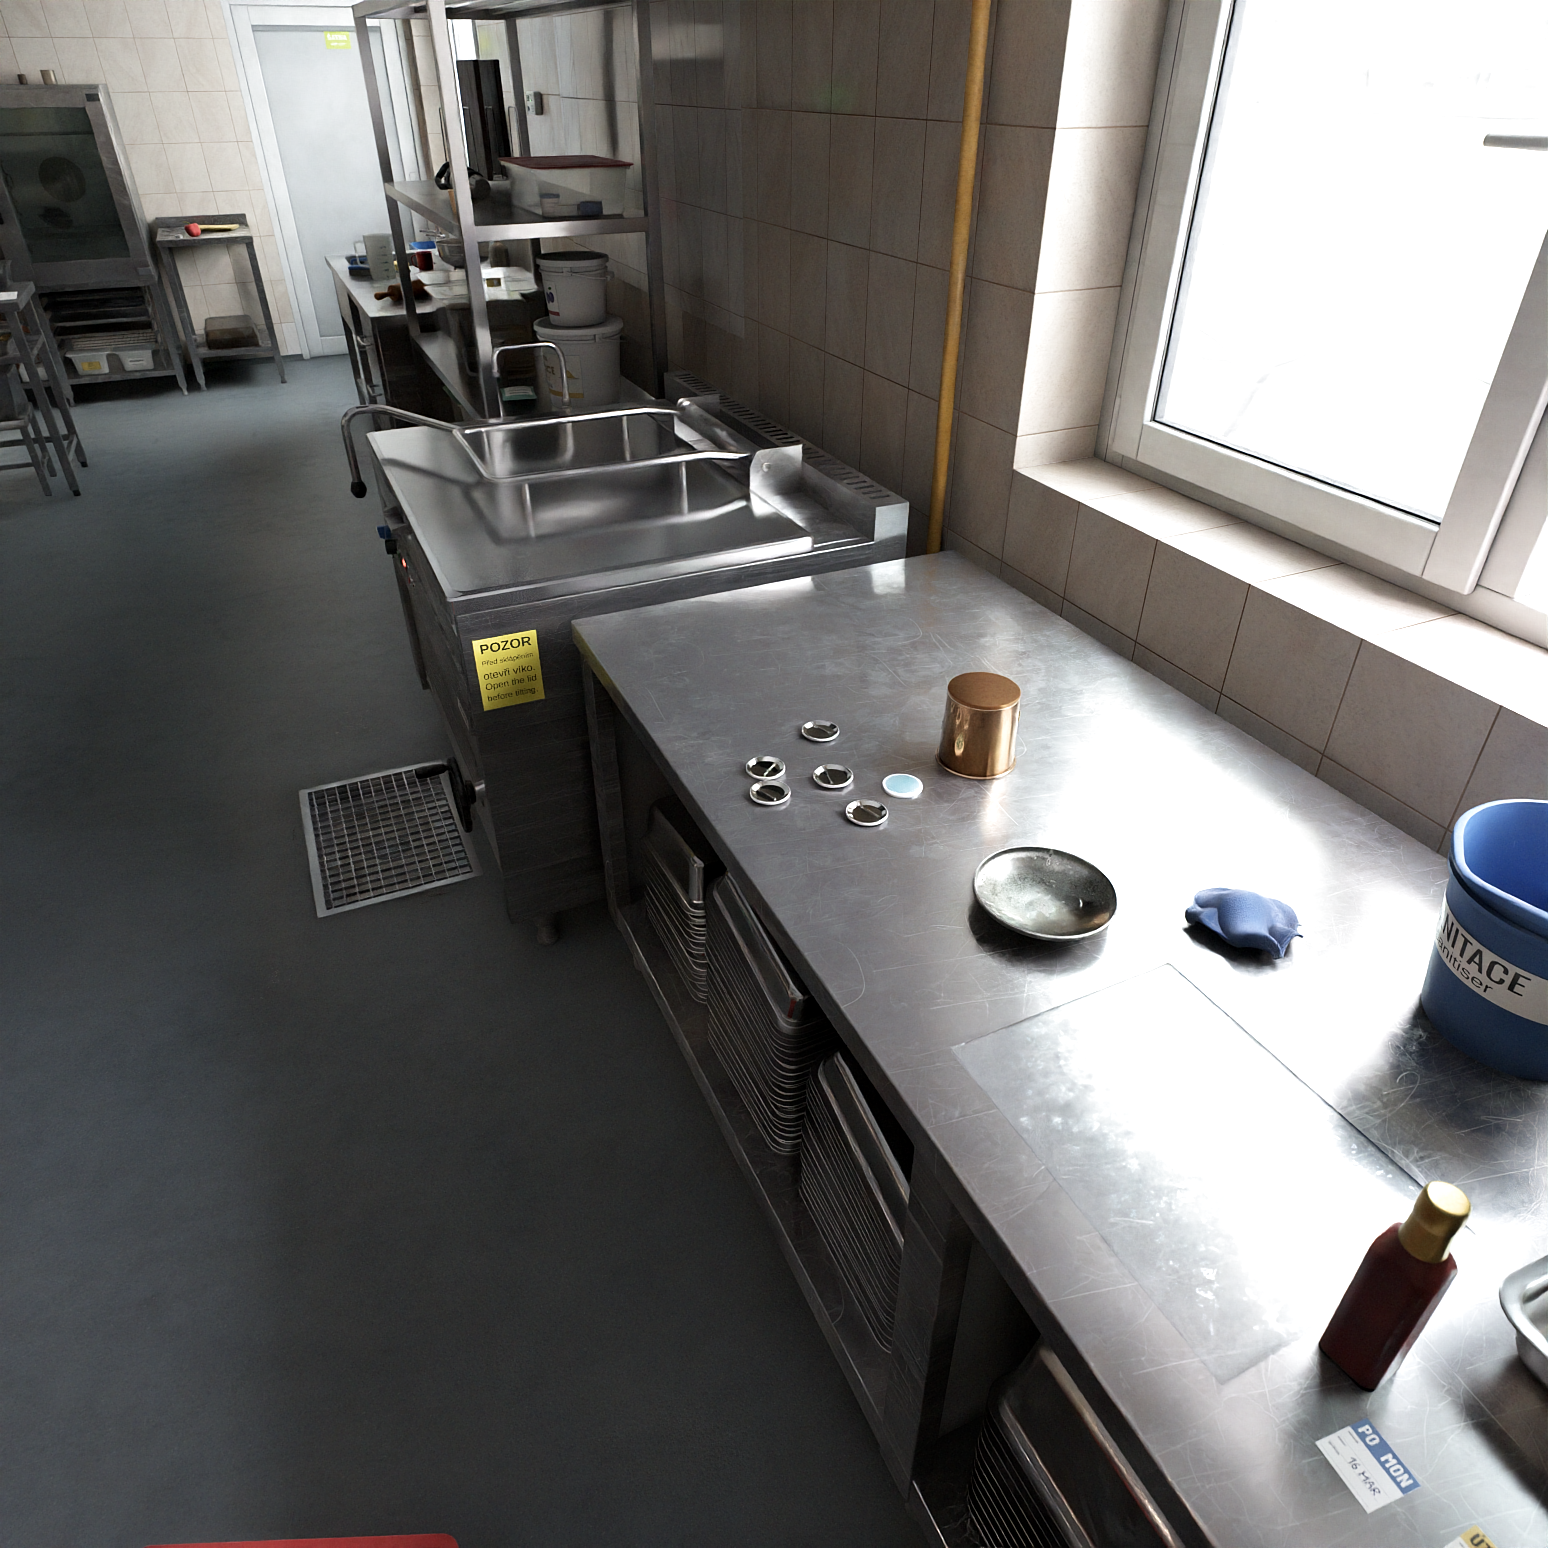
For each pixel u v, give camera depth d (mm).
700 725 1666
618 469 2343
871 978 1202
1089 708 1706
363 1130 2057
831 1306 1550
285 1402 1637
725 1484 1541
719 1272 1812
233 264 7072
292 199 7050
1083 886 1316
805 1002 1579
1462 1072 1087
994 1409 1203
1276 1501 763
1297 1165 996
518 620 2009
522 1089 2138
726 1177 1967
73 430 5392
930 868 1367
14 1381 1665
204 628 3908
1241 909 1243
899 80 2229
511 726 2117
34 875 2711
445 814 3021
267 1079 2161
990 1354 1332
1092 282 2039
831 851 1397
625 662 1843
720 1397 1641
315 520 4840
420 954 2465
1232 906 1247
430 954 2465
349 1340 1717
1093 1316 876
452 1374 1672
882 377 2564
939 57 2094
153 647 3780
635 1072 2173
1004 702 1484
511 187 3950
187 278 7007
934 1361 1201
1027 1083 1077
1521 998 1026
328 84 6823
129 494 5145
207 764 3142
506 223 3029
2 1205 1923
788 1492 1532
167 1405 1634
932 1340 1172
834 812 1470
